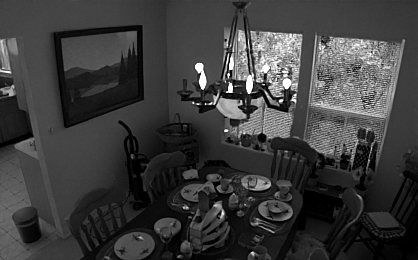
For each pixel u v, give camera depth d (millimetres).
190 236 1882
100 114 3090
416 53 2486
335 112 3340
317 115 3411
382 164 2949
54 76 2575
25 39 2263
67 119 2739
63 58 2575
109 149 3366
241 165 3885
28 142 3114
